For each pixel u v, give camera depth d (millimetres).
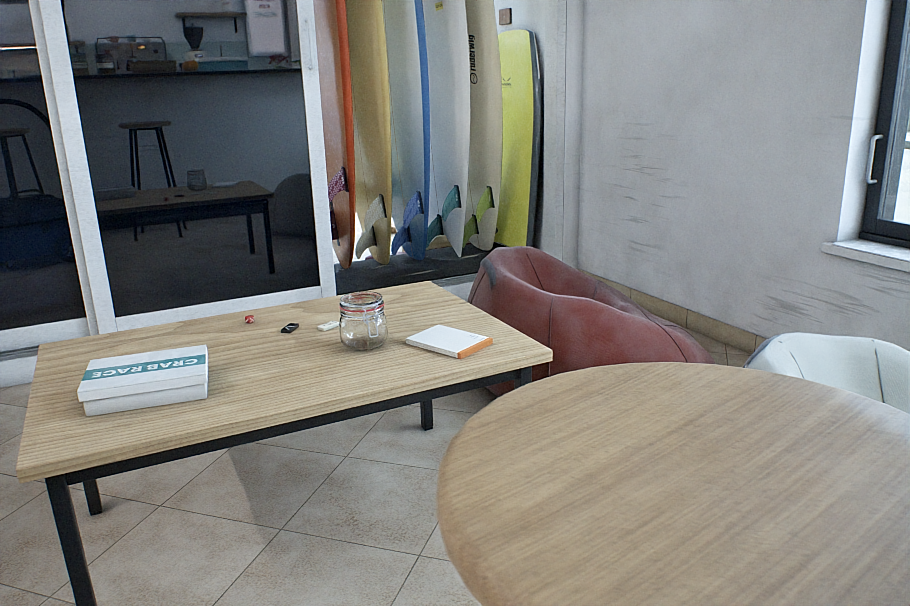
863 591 297
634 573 314
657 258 2819
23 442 1107
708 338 2614
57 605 1345
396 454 1872
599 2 2878
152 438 1111
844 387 1559
